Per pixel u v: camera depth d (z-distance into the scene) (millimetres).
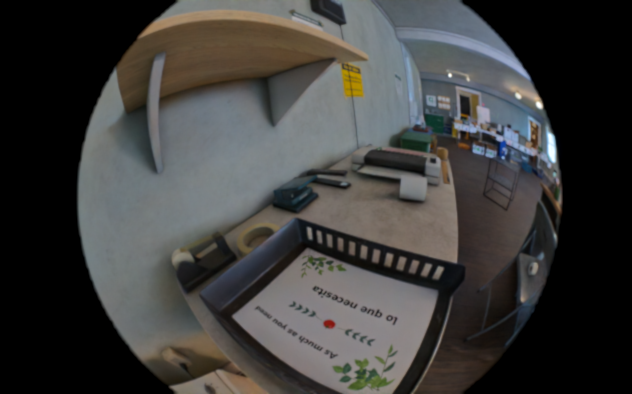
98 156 102
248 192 521
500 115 3404
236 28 114
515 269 631
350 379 132
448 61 2605
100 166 115
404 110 2254
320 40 214
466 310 642
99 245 110
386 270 297
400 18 1285
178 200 338
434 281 243
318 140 749
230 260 350
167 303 294
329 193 603
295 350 184
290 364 161
